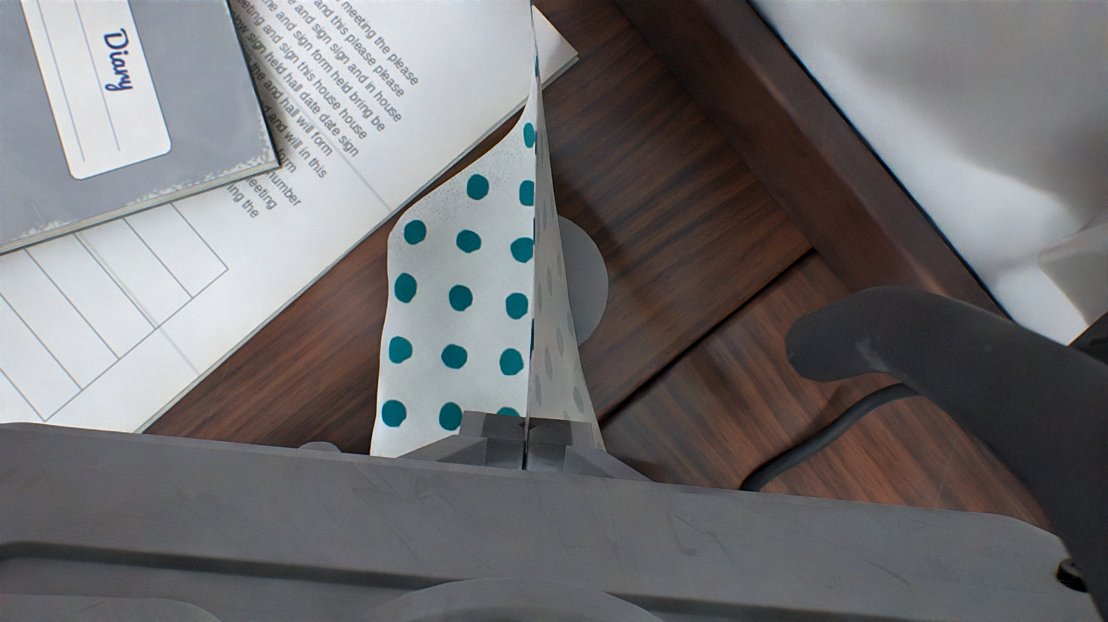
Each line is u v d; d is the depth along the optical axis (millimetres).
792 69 315
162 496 134
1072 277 221
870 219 313
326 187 357
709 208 368
